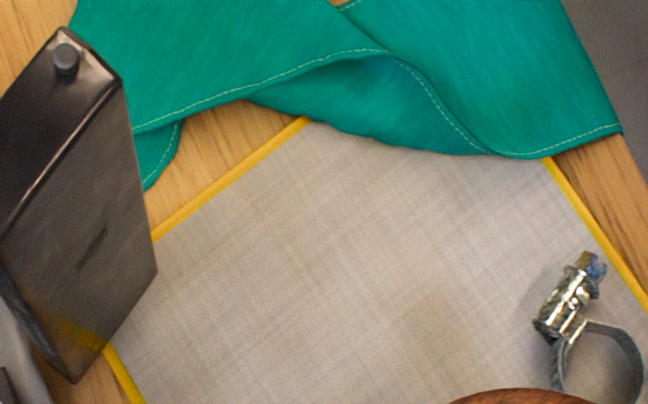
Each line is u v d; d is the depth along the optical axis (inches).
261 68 20.06
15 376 18.84
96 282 16.60
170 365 19.30
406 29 20.53
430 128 19.53
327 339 19.39
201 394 19.18
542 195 19.96
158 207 20.06
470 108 20.19
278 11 20.26
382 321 19.46
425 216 19.88
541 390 12.25
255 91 19.93
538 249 19.74
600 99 20.35
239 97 19.90
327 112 19.97
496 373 19.24
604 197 20.06
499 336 19.39
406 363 19.29
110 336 19.18
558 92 20.22
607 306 19.50
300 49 20.00
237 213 19.91
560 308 18.85
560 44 20.49
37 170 12.54
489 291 19.57
